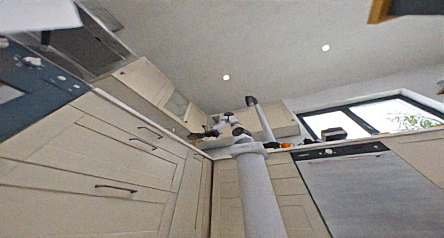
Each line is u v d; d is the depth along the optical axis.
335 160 1.049
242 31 1.757
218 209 1.070
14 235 0.366
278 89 2.529
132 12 1.592
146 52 1.967
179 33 1.772
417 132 1.014
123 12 1.592
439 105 1.695
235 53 1.985
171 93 1.843
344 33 1.782
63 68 0.638
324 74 2.276
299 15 1.624
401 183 0.831
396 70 2.223
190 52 1.970
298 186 1.012
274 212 0.648
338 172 0.982
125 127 0.759
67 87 0.585
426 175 0.834
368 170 0.933
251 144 0.933
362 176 0.919
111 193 0.581
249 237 0.595
